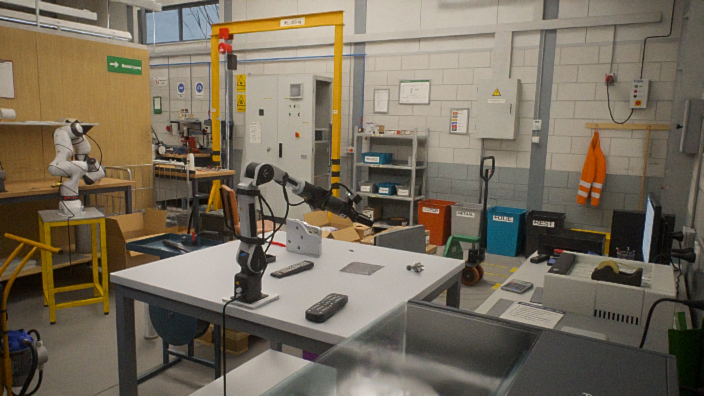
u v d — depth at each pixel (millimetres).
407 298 1707
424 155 6672
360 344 1434
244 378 2445
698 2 3046
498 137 6044
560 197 5913
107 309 3790
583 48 5614
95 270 4080
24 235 4534
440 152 6611
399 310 1630
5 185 4083
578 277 1767
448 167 6577
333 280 1881
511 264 5522
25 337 2260
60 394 2691
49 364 3013
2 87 4252
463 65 6325
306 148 6942
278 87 7071
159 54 8379
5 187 3971
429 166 6711
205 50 7835
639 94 5304
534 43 5870
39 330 3485
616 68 5472
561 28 5682
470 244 6079
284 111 7064
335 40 6322
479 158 6354
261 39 7917
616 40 5442
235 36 8183
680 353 864
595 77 5585
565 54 5714
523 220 5969
